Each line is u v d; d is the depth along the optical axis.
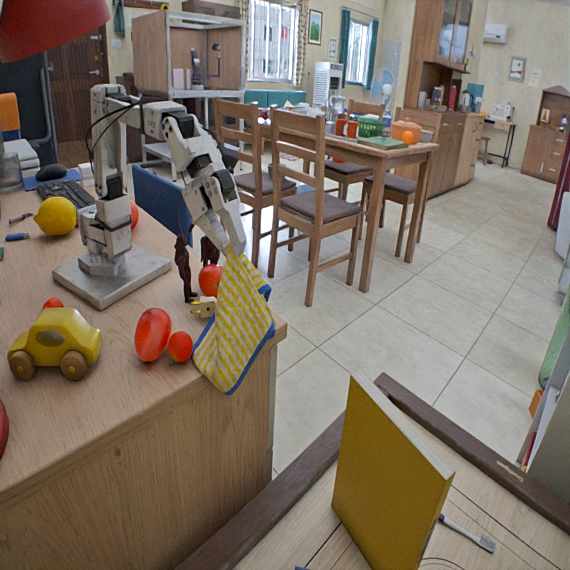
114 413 0.388
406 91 3.891
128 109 0.454
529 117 6.593
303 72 7.000
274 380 0.588
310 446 0.666
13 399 0.384
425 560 0.520
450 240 3.209
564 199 2.940
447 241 3.181
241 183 2.473
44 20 0.297
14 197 0.977
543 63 6.151
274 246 2.306
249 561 0.511
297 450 1.310
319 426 1.408
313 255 2.015
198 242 2.787
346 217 2.107
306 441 1.346
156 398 0.412
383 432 0.444
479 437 1.392
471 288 2.462
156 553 0.491
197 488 0.518
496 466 0.641
